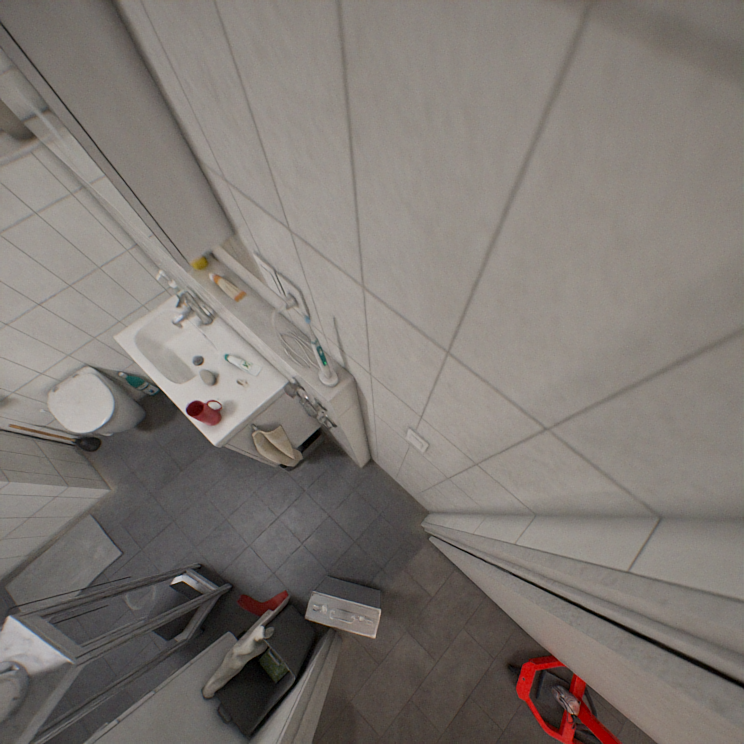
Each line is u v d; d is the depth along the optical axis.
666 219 0.139
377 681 1.508
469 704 1.485
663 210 0.138
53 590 1.602
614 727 1.467
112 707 1.457
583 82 0.126
